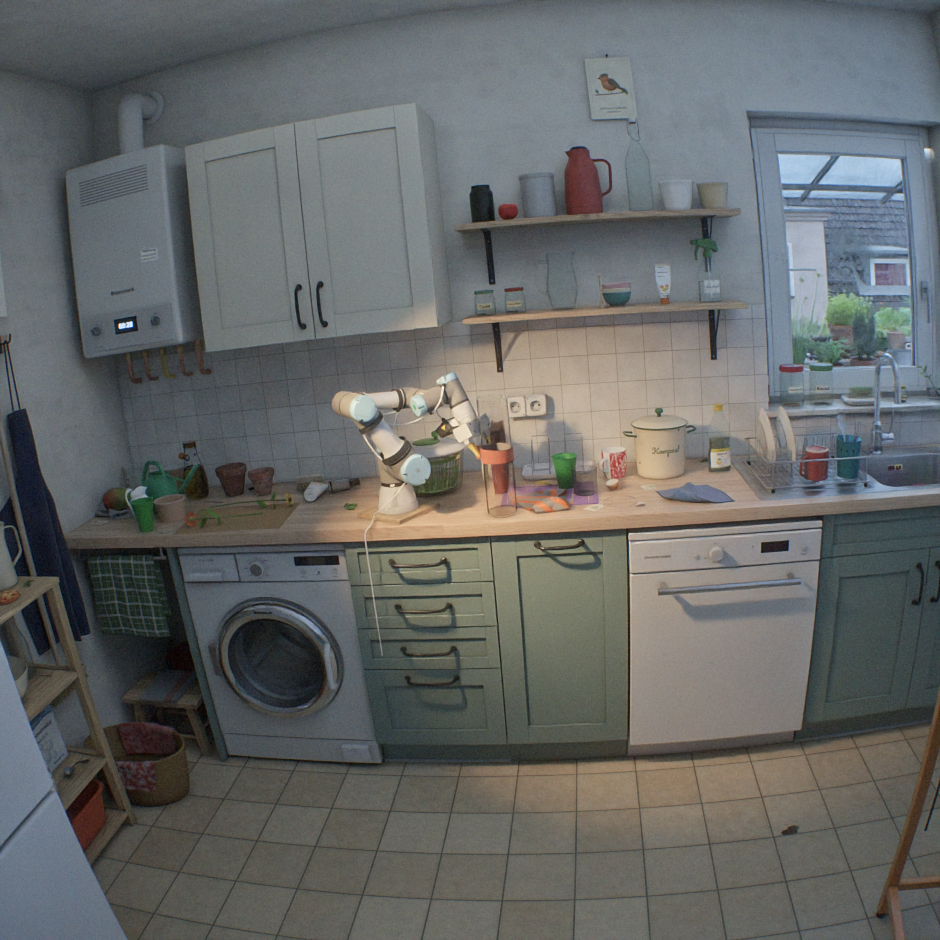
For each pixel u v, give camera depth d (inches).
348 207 91.43
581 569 89.47
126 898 75.48
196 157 91.64
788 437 91.77
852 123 95.22
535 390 106.95
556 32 93.20
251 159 91.20
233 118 102.14
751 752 94.21
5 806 49.28
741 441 104.70
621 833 83.20
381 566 92.81
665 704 91.77
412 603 93.57
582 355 104.76
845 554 84.18
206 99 101.76
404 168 88.95
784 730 90.69
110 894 75.91
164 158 93.46
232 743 104.78
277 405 112.64
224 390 113.17
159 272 97.37
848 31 86.26
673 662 90.09
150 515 96.76
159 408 115.46
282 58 98.83
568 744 98.72
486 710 95.95
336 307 95.03
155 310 98.63
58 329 99.11
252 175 91.76
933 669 86.64
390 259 92.53
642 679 91.23
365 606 94.46
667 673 90.58
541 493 95.41
